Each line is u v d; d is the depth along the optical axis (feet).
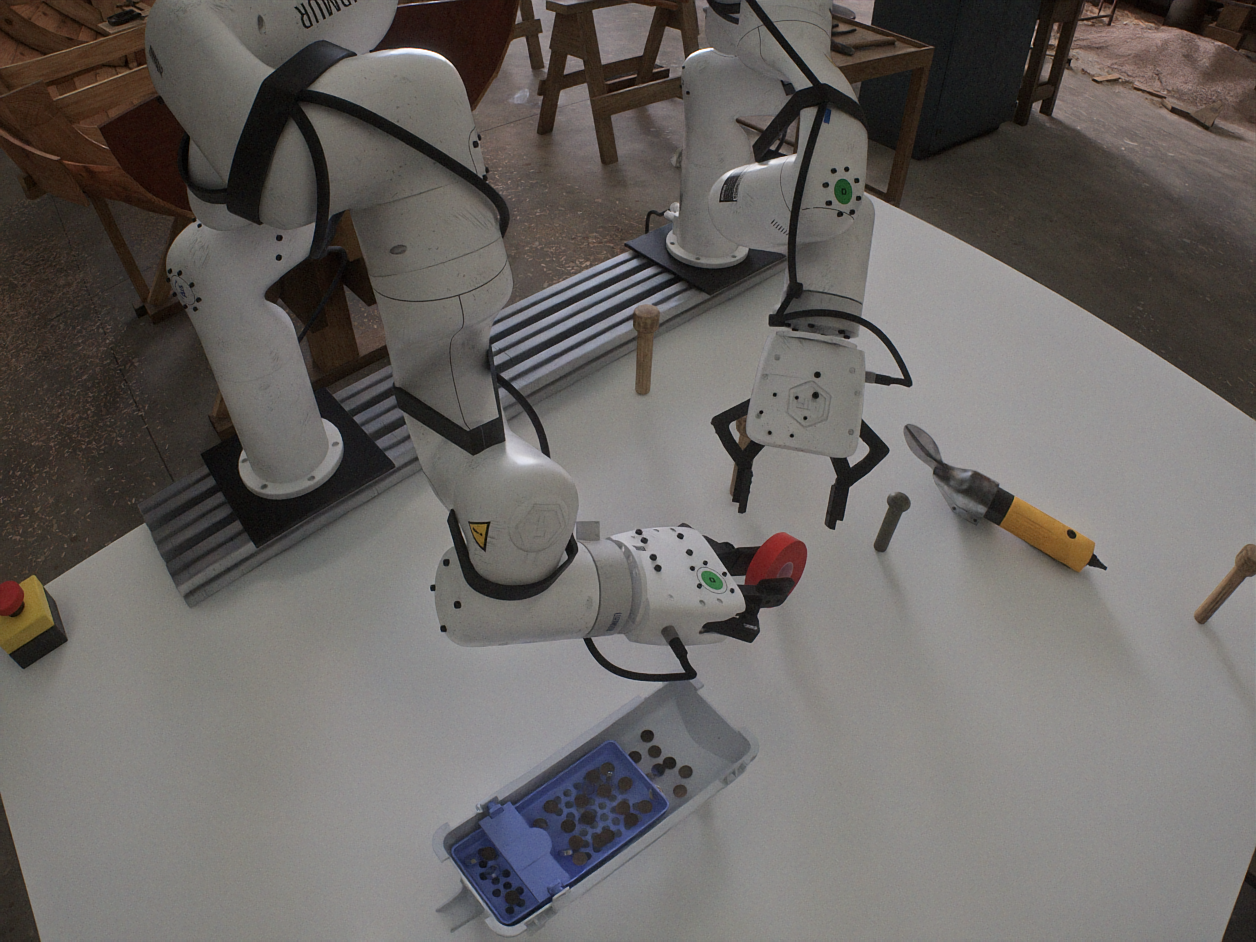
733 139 3.305
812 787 2.159
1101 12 24.603
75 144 4.857
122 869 1.824
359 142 1.190
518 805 1.914
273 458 2.575
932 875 1.956
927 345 3.636
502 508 1.600
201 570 2.448
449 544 2.742
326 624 2.489
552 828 1.917
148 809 1.969
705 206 3.549
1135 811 2.039
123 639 2.376
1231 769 2.107
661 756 2.105
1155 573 2.702
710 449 3.102
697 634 2.047
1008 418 3.296
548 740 2.250
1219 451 3.212
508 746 2.231
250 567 2.604
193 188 1.725
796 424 2.247
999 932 1.818
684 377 3.399
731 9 2.711
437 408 1.835
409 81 1.243
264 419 2.448
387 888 1.904
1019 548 2.788
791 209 1.903
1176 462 3.145
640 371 3.220
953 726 2.288
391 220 1.348
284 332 2.341
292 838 1.975
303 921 1.807
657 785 2.049
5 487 6.236
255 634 2.442
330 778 2.118
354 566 2.658
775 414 2.256
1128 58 18.465
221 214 1.840
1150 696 2.326
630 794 1.985
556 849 1.878
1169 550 2.783
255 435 2.492
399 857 1.971
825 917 1.886
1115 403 3.413
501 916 1.734
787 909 1.905
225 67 1.101
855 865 1.989
